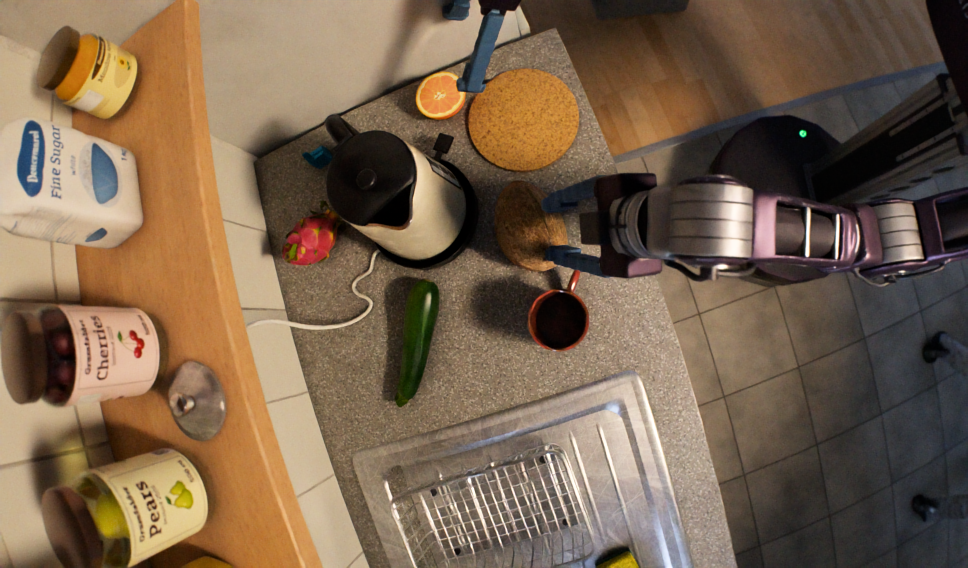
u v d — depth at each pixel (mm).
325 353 775
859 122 1418
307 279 787
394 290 756
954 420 1294
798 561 1402
